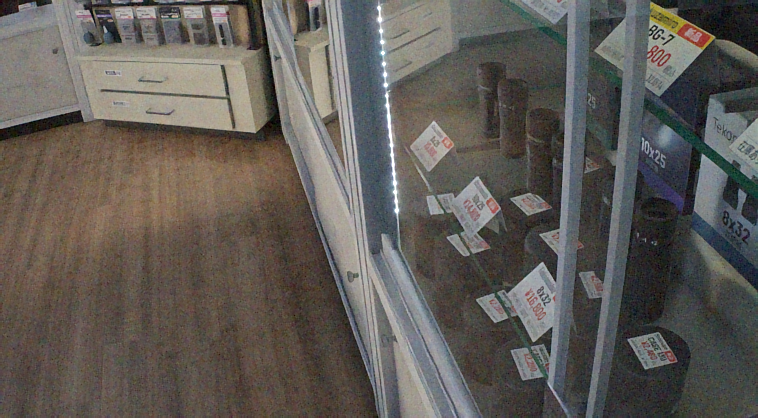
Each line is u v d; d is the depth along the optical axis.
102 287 2.029
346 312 1.765
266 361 1.736
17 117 2.922
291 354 1.750
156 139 2.790
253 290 1.966
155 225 2.277
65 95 2.932
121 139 2.825
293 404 1.615
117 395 1.670
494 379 0.834
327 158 1.499
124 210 2.370
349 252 1.537
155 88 2.651
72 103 2.959
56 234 2.286
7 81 2.830
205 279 2.023
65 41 2.805
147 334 1.847
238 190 2.409
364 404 1.599
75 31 2.796
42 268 2.132
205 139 2.746
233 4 2.466
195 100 2.612
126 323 1.889
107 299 1.981
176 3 2.548
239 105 2.571
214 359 1.754
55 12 2.732
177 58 2.539
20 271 2.128
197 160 2.611
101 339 1.842
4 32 2.713
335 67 1.111
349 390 1.638
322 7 2.091
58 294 2.017
